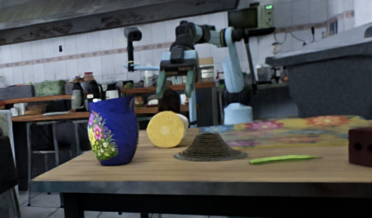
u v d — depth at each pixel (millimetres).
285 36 4624
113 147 655
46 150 3047
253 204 533
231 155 657
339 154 615
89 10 4619
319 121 1029
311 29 4215
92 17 5504
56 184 593
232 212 545
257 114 4863
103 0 4680
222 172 551
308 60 2079
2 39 6096
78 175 614
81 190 579
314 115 2144
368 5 3527
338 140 739
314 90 2120
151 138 853
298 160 590
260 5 4703
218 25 4906
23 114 3438
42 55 5877
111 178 571
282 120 1077
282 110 4753
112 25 5410
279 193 478
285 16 4619
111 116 651
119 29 5387
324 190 459
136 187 546
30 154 3129
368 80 1803
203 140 688
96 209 623
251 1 4734
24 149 3661
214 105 2976
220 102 4483
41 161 3607
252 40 4782
